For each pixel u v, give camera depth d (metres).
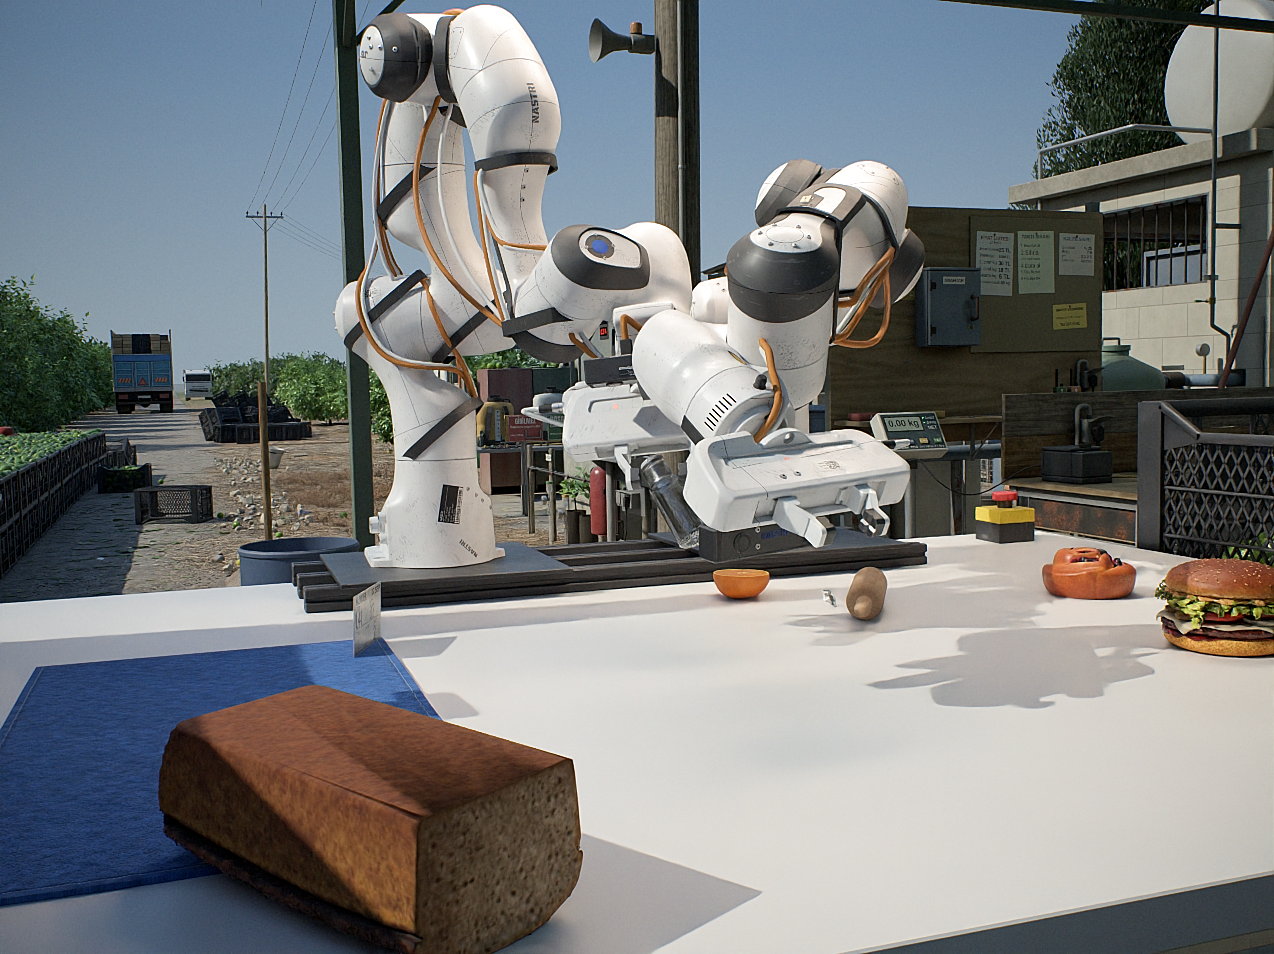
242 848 0.666
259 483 14.444
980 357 5.955
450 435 1.642
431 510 1.640
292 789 0.632
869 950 0.608
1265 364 6.943
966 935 0.626
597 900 0.671
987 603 1.501
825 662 1.212
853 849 0.735
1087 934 0.651
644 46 6.021
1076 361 6.152
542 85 1.414
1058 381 6.122
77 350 37.135
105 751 0.952
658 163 6.101
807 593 1.595
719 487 0.975
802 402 1.178
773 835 0.760
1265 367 6.944
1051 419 4.465
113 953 0.620
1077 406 4.460
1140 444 1.963
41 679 1.194
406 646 1.327
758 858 0.725
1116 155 15.236
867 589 1.405
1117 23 15.175
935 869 0.703
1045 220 6.024
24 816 0.811
